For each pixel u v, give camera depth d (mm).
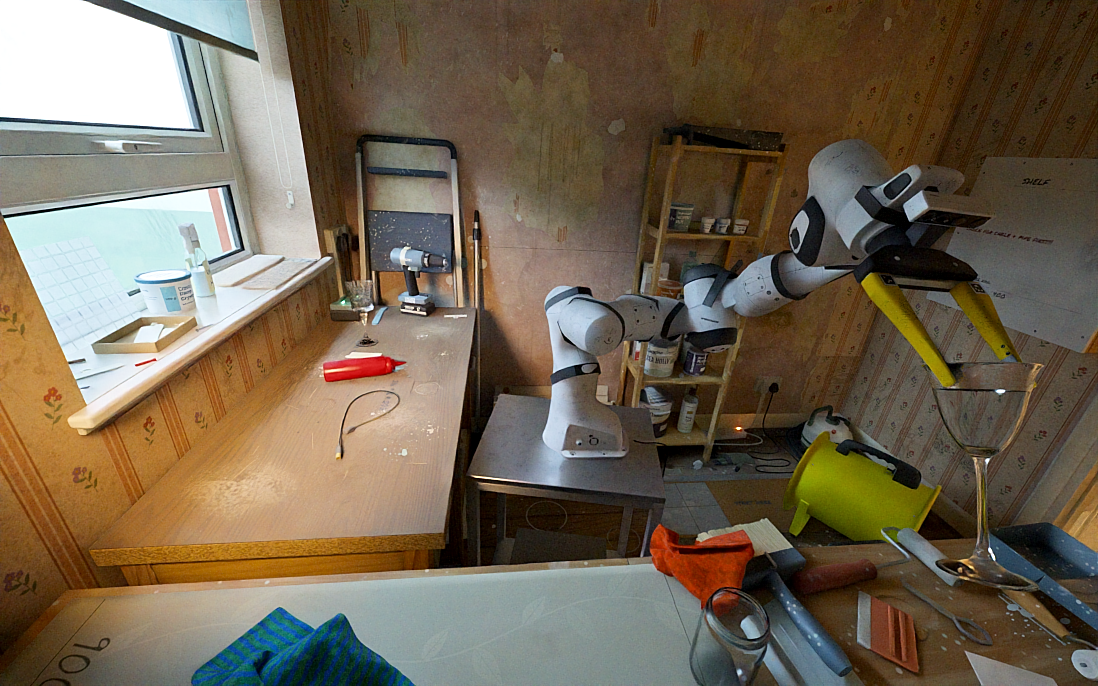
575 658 581
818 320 2339
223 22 1142
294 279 1341
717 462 2252
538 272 2048
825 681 572
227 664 542
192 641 570
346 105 1685
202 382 955
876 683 577
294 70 1371
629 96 1787
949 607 686
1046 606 698
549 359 2246
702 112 1845
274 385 1158
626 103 1797
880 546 789
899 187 521
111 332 875
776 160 1686
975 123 1886
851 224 573
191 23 1024
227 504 781
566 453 1073
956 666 603
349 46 1609
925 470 2094
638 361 2016
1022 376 416
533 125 1790
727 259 2082
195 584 641
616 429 1085
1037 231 1612
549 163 1857
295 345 1392
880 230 550
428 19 1604
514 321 2136
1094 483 1531
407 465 906
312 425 1009
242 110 1374
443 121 1746
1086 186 1479
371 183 1808
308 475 861
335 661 508
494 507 1888
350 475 868
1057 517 1604
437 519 781
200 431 950
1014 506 1733
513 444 1109
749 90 1831
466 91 1712
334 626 533
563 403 1052
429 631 601
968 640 639
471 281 2029
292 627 586
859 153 598
